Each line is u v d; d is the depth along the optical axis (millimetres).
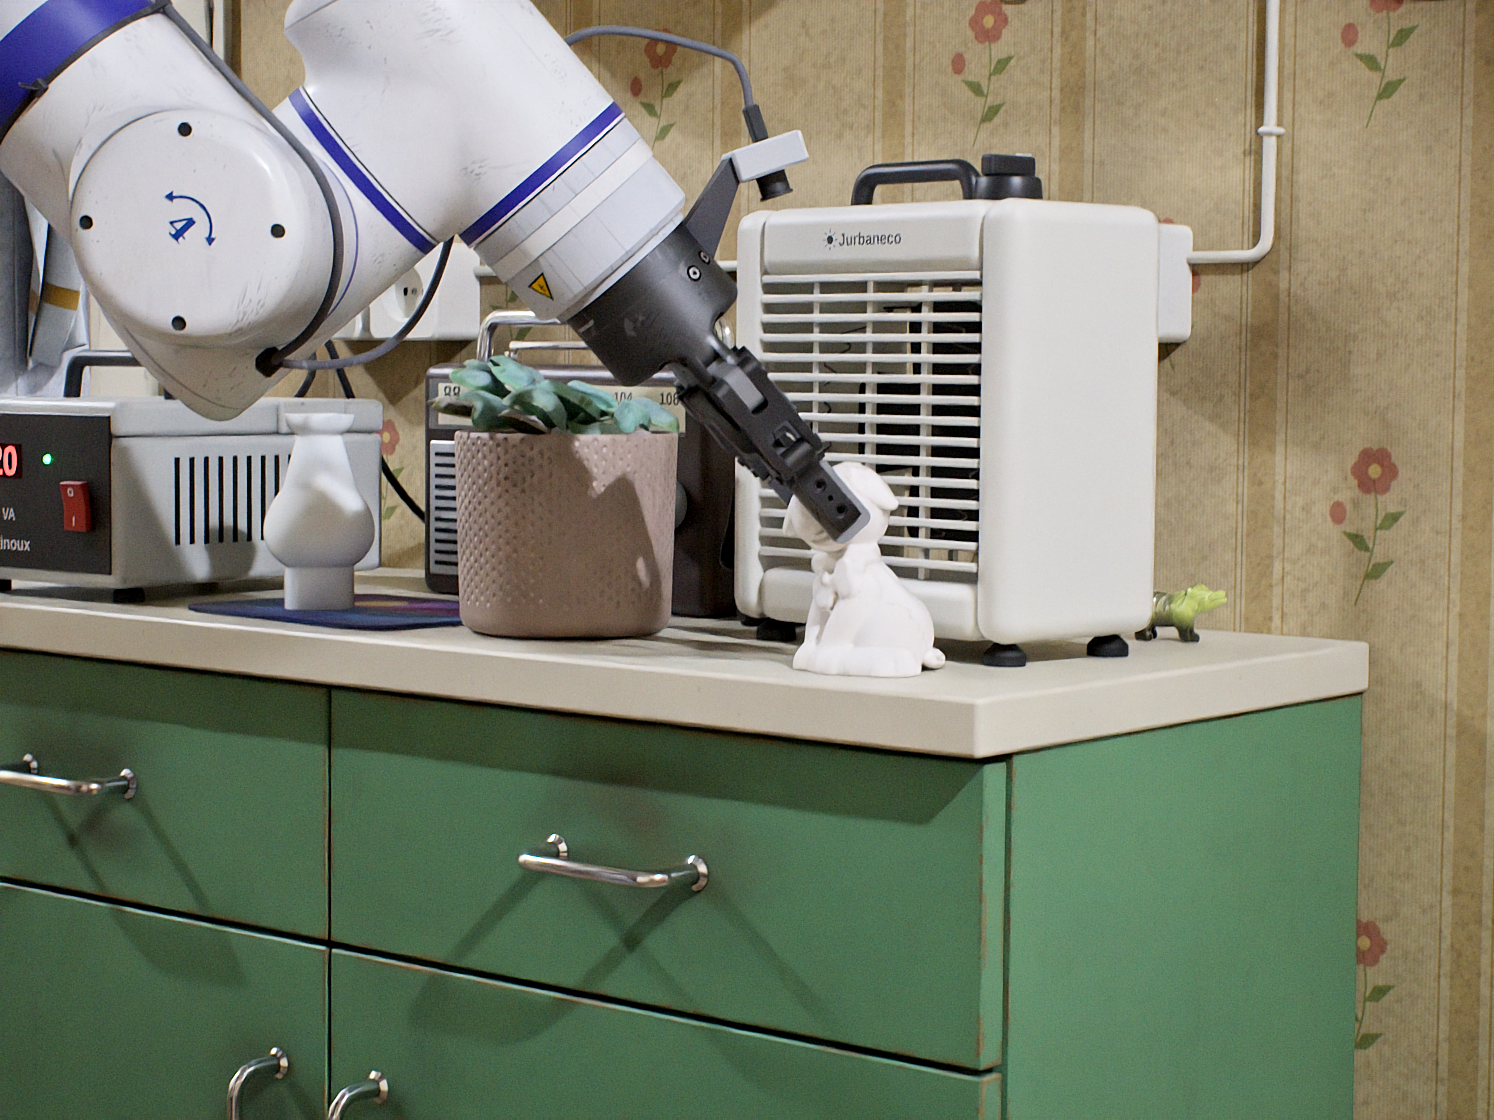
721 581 1706
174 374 1356
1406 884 1599
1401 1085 1607
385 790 1589
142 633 1694
